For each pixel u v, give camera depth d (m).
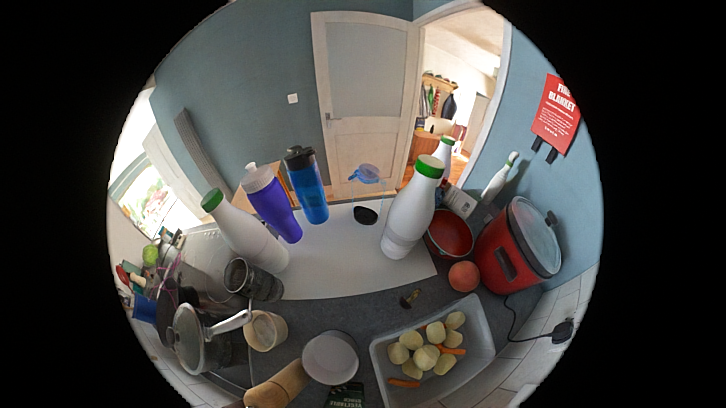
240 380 0.088
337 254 0.324
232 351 0.135
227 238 0.153
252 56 0.393
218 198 0.126
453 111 2.029
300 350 0.179
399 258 0.290
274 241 0.249
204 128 0.683
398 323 0.217
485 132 0.391
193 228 0.380
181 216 1.747
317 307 0.244
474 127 2.660
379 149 1.335
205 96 0.444
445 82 1.531
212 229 0.370
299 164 0.230
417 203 0.173
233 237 0.157
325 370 0.147
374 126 1.109
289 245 0.340
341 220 0.392
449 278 0.244
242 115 0.798
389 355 0.160
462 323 0.173
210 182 1.115
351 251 0.329
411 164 2.391
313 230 0.371
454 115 2.098
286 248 0.334
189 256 0.279
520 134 0.216
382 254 0.321
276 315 0.206
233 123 0.817
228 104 0.646
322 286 0.273
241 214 0.171
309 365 0.135
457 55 0.941
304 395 0.107
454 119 2.312
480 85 1.393
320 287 0.272
